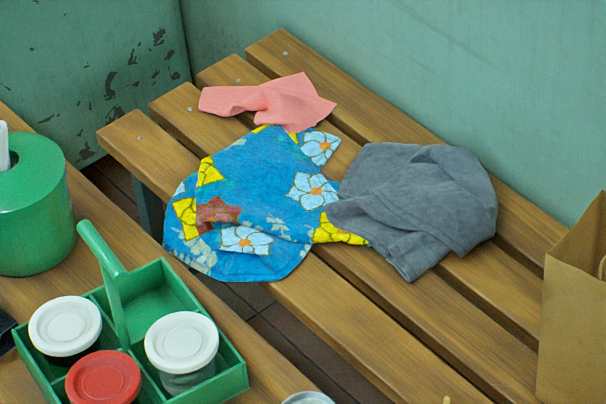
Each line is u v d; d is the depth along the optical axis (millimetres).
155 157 2098
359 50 2151
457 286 1908
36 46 2387
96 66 2500
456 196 1920
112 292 1343
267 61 2234
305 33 2255
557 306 1610
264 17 2335
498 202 1986
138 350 1419
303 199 1993
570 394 1700
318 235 1941
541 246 1923
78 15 2411
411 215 1928
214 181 1985
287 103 2114
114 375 1360
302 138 2098
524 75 1855
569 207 1928
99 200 1613
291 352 2402
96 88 2528
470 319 1844
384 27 2062
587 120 1799
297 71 2213
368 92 2167
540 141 1902
